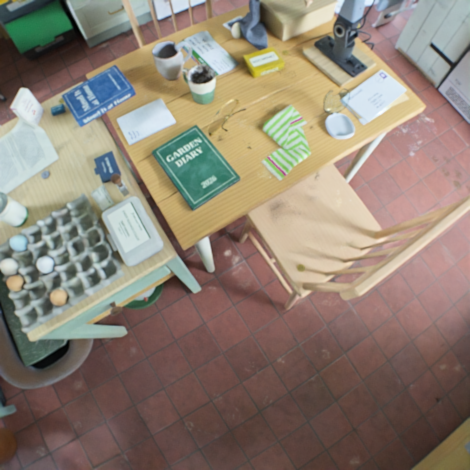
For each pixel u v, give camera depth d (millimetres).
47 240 789
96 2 1674
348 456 1263
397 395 1342
